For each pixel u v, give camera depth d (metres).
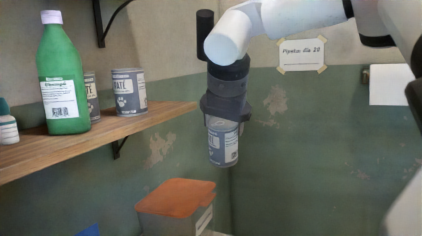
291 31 0.507
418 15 0.286
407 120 1.269
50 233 0.725
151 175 1.067
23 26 0.651
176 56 1.183
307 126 1.453
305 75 1.406
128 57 0.943
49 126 0.572
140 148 1.008
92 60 0.819
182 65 1.224
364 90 1.314
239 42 0.529
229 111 0.678
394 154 1.318
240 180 1.675
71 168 0.771
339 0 0.444
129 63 0.948
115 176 0.910
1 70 0.615
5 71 0.622
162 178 1.127
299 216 1.572
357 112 1.345
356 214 1.444
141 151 1.013
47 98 0.557
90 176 0.826
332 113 1.391
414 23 0.287
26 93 0.662
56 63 0.542
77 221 0.794
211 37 0.523
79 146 0.523
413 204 0.103
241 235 1.751
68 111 0.561
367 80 1.291
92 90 0.658
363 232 1.448
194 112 1.322
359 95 1.326
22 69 0.653
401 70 1.134
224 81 0.602
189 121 1.286
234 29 0.531
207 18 0.555
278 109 1.496
